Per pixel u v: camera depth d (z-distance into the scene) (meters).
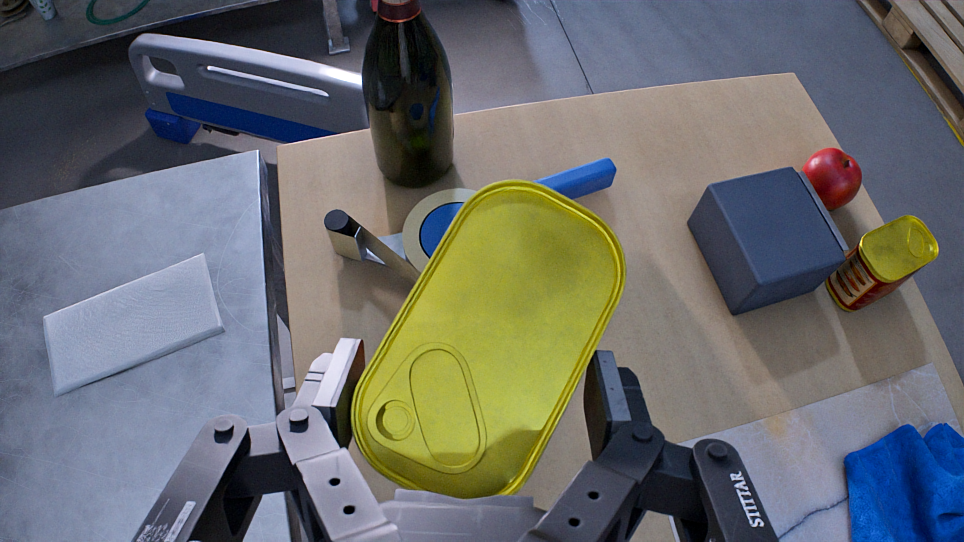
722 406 0.572
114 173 1.736
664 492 0.148
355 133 0.719
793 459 0.546
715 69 1.965
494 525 0.125
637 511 0.152
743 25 2.082
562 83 1.911
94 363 0.576
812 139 0.732
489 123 0.728
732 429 0.560
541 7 2.086
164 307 0.608
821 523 0.517
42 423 0.548
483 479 0.177
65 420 0.551
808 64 2.002
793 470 0.541
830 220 0.585
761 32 2.069
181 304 0.609
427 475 0.176
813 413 0.567
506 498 0.134
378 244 0.602
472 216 0.196
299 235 0.653
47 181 1.724
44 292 0.616
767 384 0.582
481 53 1.968
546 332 0.189
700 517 0.147
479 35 2.010
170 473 0.533
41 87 1.921
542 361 0.186
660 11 2.097
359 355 0.189
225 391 0.572
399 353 0.184
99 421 0.552
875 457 0.531
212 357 0.587
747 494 0.131
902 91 1.968
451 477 0.176
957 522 0.459
